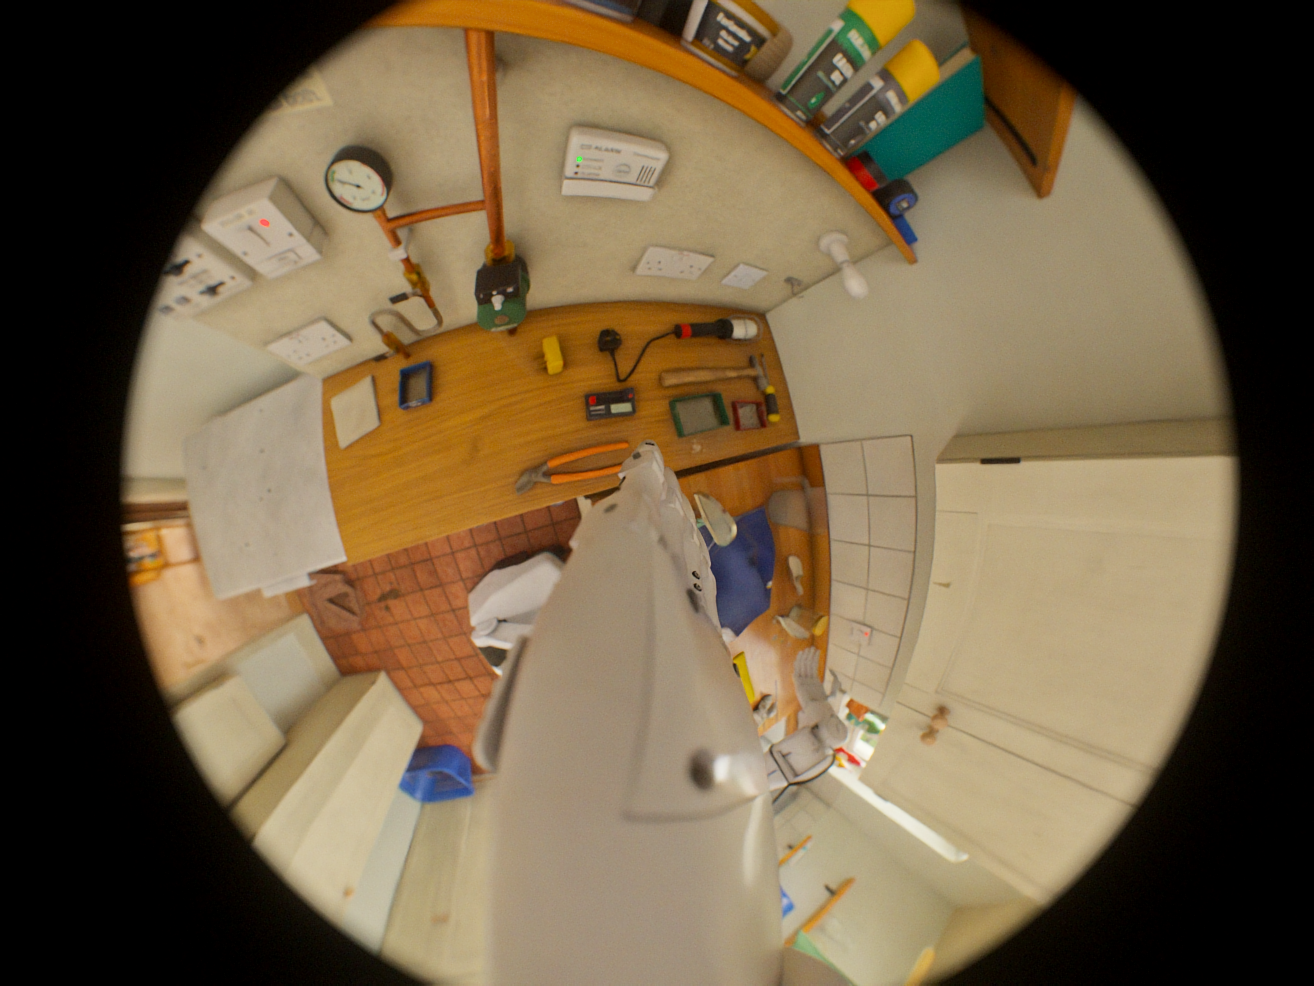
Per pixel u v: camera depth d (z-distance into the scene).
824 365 0.632
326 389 0.217
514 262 0.247
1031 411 0.193
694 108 0.097
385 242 0.112
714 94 0.066
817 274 0.486
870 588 0.637
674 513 0.099
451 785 0.646
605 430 0.537
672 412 0.595
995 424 0.268
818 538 0.797
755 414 0.699
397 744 0.488
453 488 0.397
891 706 0.535
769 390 0.706
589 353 0.515
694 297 0.590
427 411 0.362
